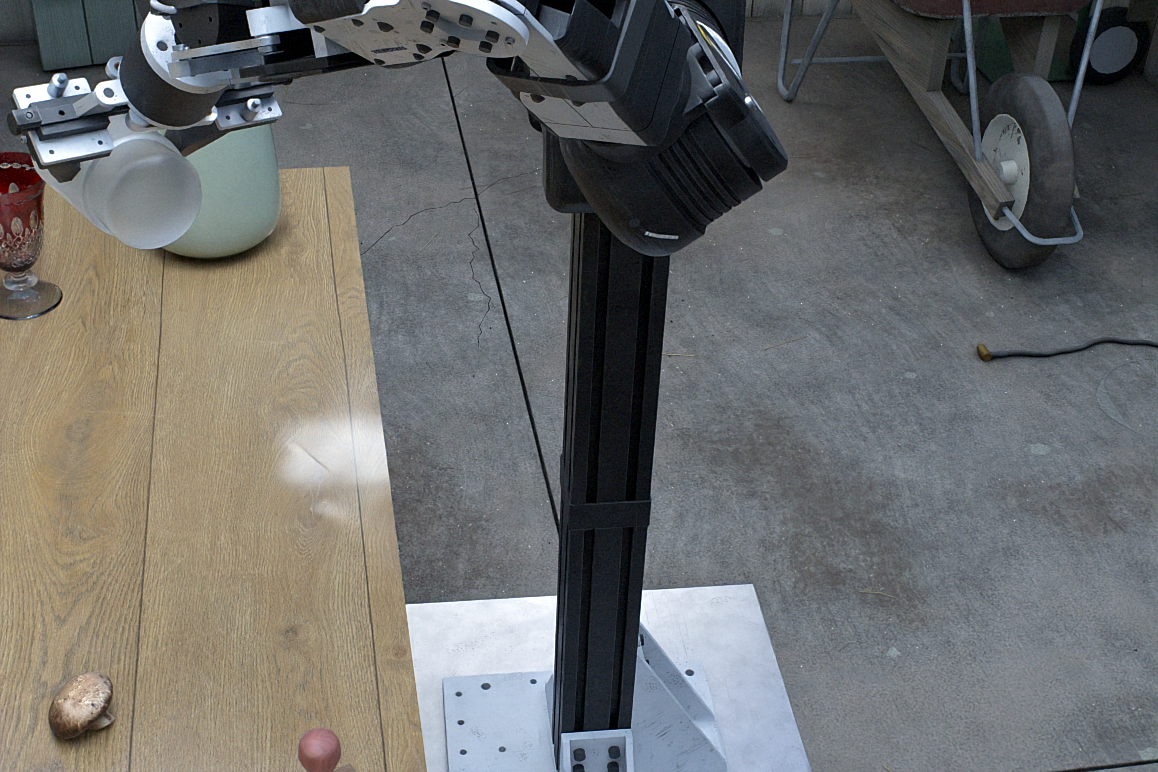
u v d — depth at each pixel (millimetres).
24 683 1083
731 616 1526
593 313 1041
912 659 2144
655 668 1335
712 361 2730
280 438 1325
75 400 1358
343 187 1699
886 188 3296
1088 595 2266
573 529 1153
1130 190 3333
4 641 1116
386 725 1065
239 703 1076
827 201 3237
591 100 692
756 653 1485
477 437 2521
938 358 2766
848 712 2058
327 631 1137
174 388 1379
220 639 1126
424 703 1416
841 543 2340
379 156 3325
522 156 3352
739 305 2886
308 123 3443
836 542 2342
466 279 2924
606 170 790
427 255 2991
